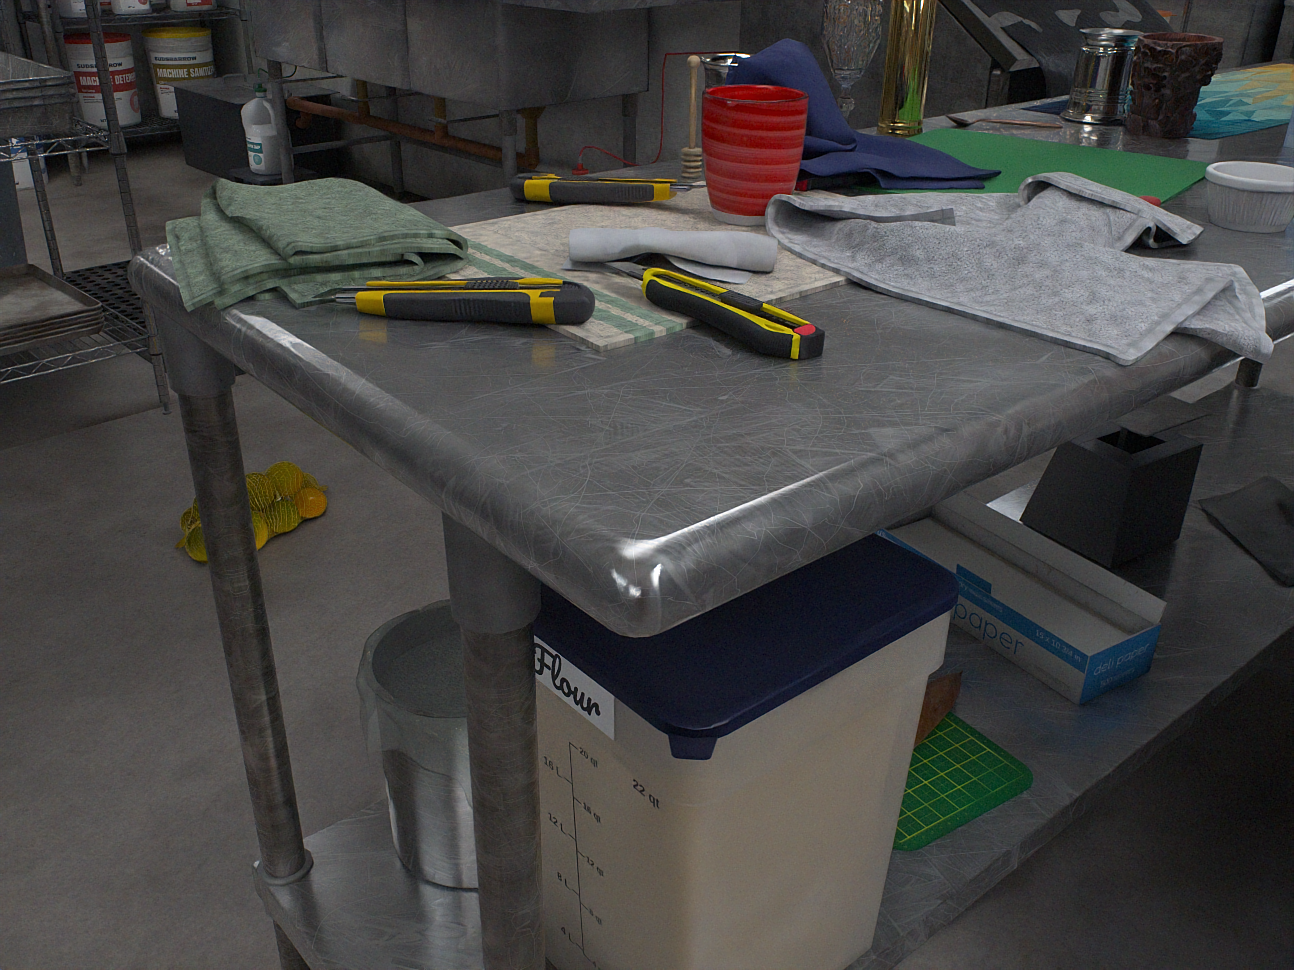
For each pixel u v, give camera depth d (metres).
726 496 0.541
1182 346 0.746
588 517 0.522
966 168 1.149
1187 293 0.764
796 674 0.796
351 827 1.225
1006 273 0.801
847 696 0.890
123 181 2.563
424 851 1.140
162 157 5.396
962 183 1.098
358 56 3.699
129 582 2.147
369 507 2.416
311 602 2.096
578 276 0.827
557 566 0.519
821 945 1.023
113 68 5.073
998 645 1.516
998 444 0.630
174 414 2.820
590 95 3.454
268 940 1.428
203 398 0.922
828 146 1.090
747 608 0.872
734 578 0.519
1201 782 1.705
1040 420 0.653
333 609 2.077
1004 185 1.105
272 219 0.830
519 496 0.546
